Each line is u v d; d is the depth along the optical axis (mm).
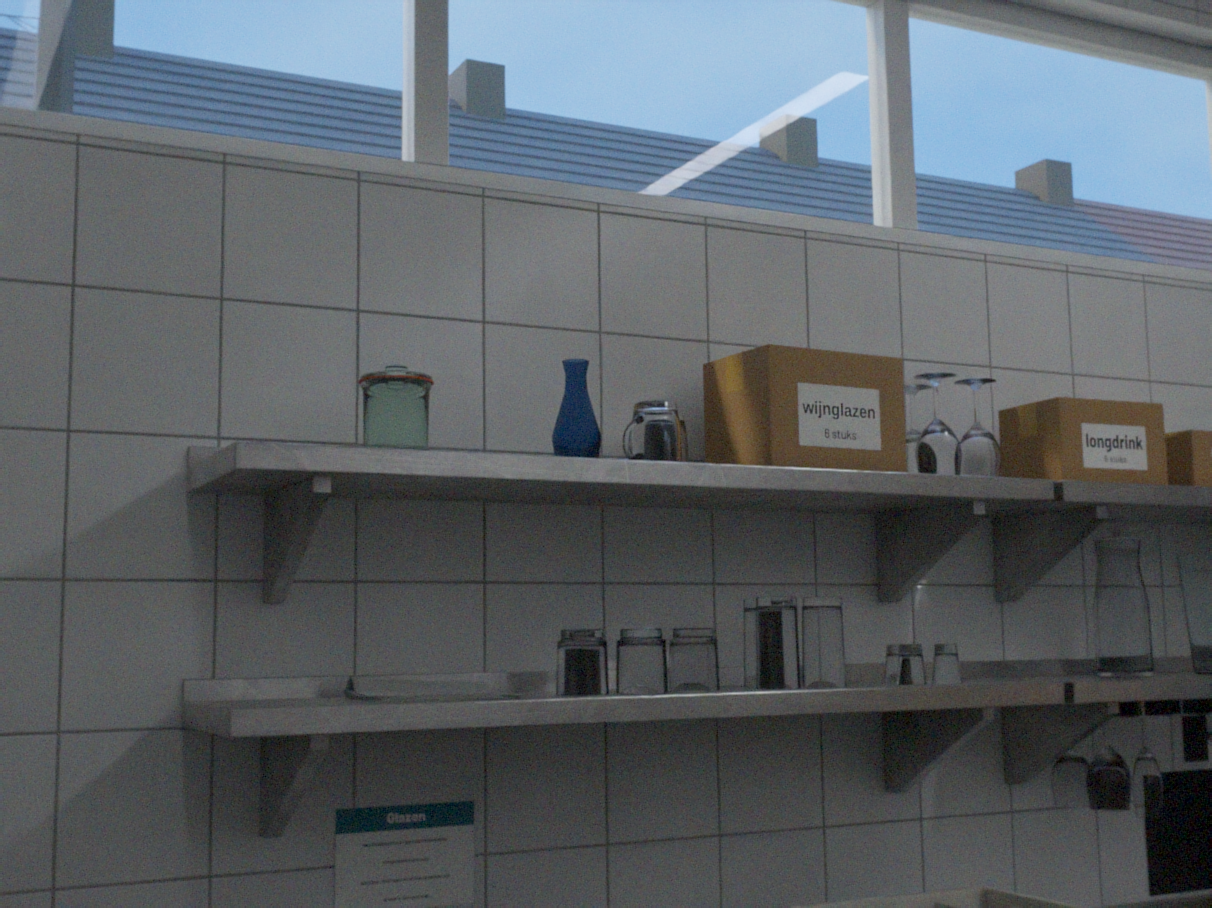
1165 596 2871
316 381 2169
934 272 2712
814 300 2585
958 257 2745
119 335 2052
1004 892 2375
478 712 1902
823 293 2595
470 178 2396
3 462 1965
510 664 2250
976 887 2419
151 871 1986
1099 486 2426
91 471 2013
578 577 2319
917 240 2794
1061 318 2838
